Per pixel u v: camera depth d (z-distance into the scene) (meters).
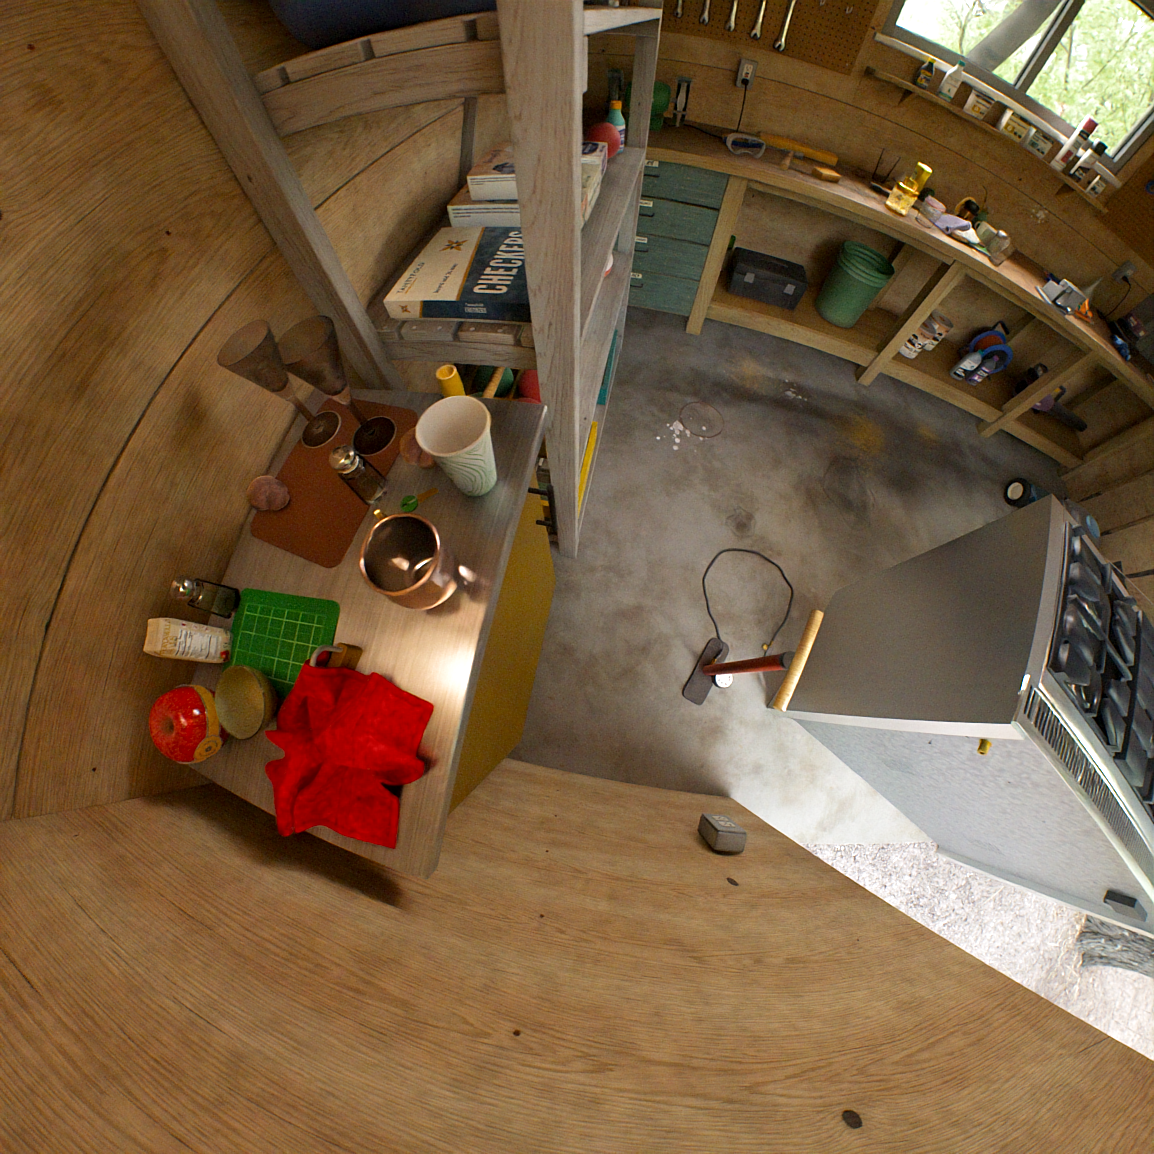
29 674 0.181
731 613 1.372
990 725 0.432
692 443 1.582
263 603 0.411
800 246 1.523
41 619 0.194
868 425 1.646
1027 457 1.654
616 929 0.384
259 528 0.441
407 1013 0.198
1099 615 0.429
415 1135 0.103
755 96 0.911
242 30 0.141
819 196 0.919
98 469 0.235
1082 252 0.782
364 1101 0.114
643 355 1.734
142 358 0.247
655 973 0.304
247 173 0.243
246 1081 0.095
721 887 0.524
